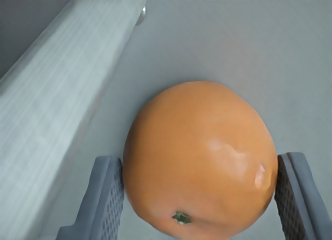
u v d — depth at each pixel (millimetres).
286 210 153
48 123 52
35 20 173
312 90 170
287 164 156
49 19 172
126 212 228
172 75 177
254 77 171
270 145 153
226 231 156
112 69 71
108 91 186
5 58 186
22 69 54
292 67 166
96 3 79
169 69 175
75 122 56
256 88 174
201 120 141
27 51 58
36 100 53
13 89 51
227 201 143
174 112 147
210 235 161
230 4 156
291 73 168
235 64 169
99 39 72
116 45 75
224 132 140
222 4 157
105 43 73
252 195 146
